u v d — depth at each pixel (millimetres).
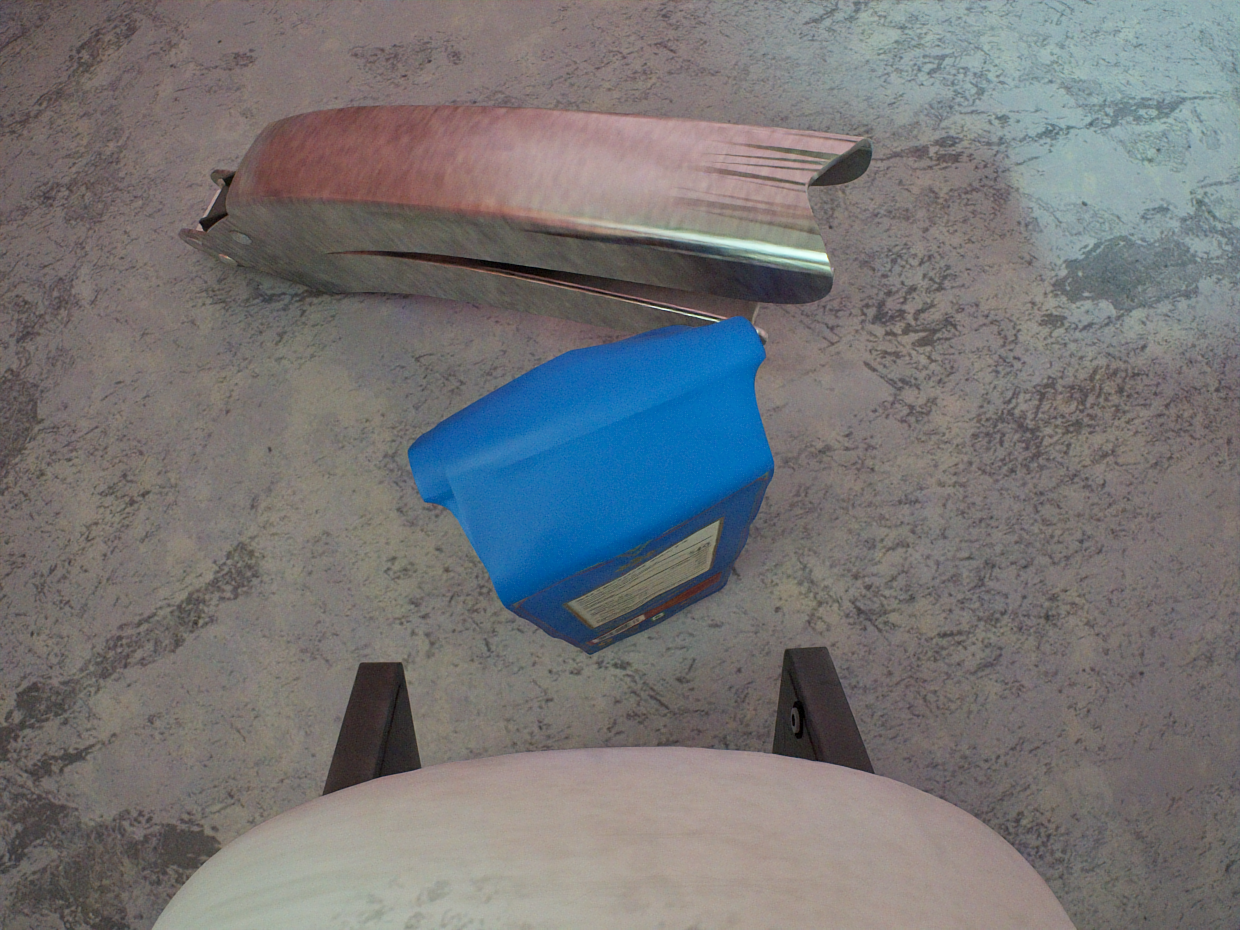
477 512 94
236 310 230
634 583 122
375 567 208
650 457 94
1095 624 192
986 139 227
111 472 220
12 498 221
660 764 57
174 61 257
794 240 125
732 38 241
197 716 202
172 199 242
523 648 201
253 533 213
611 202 137
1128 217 218
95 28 266
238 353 226
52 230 244
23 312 237
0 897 192
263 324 228
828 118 232
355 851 51
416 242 168
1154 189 220
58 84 260
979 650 193
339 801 57
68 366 230
